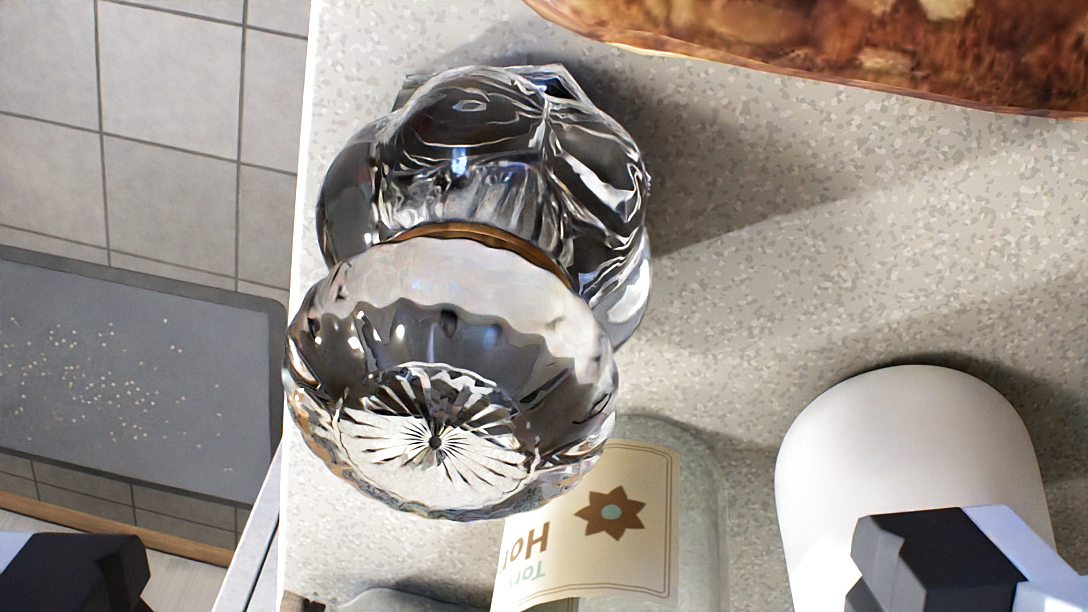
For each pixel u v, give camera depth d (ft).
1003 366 0.987
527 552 0.966
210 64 4.145
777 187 0.893
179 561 6.215
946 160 0.857
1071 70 0.364
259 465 5.619
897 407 0.917
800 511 0.932
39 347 5.251
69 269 4.898
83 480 5.934
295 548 1.284
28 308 5.084
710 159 0.883
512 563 0.978
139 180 4.542
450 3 0.820
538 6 0.379
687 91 0.846
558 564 0.926
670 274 0.962
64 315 5.085
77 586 0.266
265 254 4.729
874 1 0.353
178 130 4.358
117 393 5.396
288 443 1.164
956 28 0.358
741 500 1.142
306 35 4.026
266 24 4.011
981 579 0.267
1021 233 0.892
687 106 0.855
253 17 3.997
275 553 2.040
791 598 1.243
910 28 0.358
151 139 4.400
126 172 4.522
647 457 1.019
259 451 5.546
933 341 0.977
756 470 1.110
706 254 0.944
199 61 4.141
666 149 0.882
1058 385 0.994
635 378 1.046
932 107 0.828
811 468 0.940
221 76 4.175
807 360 1.008
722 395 1.048
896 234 0.908
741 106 0.849
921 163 0.862
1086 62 0.363
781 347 1.002
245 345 5.070
